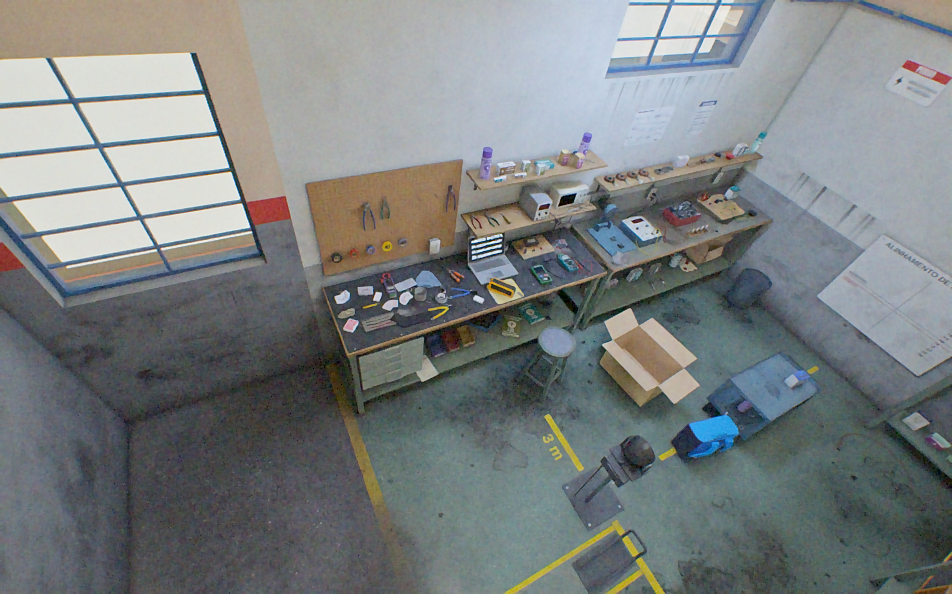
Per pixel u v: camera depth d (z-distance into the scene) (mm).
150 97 1868
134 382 2837
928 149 3298
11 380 2028
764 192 4448
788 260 4422
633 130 3352
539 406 3605
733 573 2952
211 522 2744
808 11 3311
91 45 1603
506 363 3847
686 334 4372
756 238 4651
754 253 4715
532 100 2706
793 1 3095
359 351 2704
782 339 4506
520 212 3233
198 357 2940
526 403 3608
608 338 4199
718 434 3251
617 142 3366
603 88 2907
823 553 3120
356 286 3050
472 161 2831
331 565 2677
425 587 2666
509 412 3532
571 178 3418
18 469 1899
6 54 1519
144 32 1645
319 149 2292
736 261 4925
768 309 4748
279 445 3115
